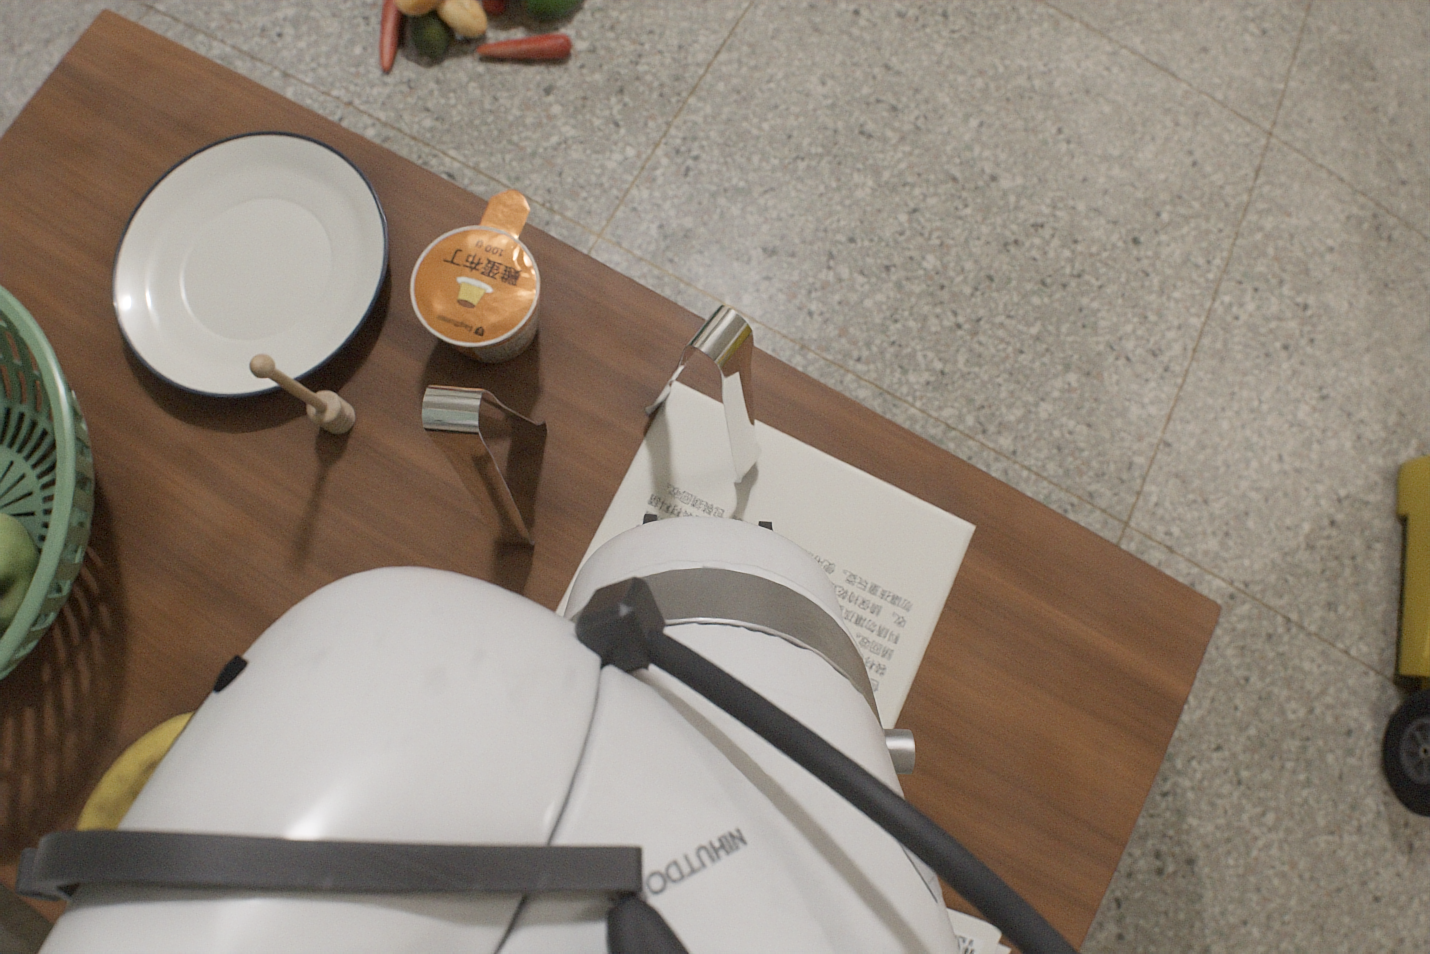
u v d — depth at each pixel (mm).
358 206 506
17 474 466
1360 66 1495
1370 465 1321
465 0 1322
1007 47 1428
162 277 495
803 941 96
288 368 482
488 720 95
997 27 1435
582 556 489
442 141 1316
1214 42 1471
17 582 419
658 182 1327
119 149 520
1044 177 1380
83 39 535
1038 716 489
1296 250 1392
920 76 1402
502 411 427
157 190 495
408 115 1322
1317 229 1405
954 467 515
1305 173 1428
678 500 499
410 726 90
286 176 513
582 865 87
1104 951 1140
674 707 117
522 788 92
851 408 518
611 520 494
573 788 97
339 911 76
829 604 205
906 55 1408
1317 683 1240
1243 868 1176
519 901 87
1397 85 1495
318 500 485
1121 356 1324
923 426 1277
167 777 86
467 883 81
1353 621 1265
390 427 496
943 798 476
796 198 1338
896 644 491
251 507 481
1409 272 1406
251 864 73
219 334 493
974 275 1333
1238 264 1376
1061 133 1400
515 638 107
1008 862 471
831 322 1300
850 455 512
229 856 73
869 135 1371
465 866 82
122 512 474
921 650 492
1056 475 1276
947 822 473
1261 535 1282
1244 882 1172
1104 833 477
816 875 105
